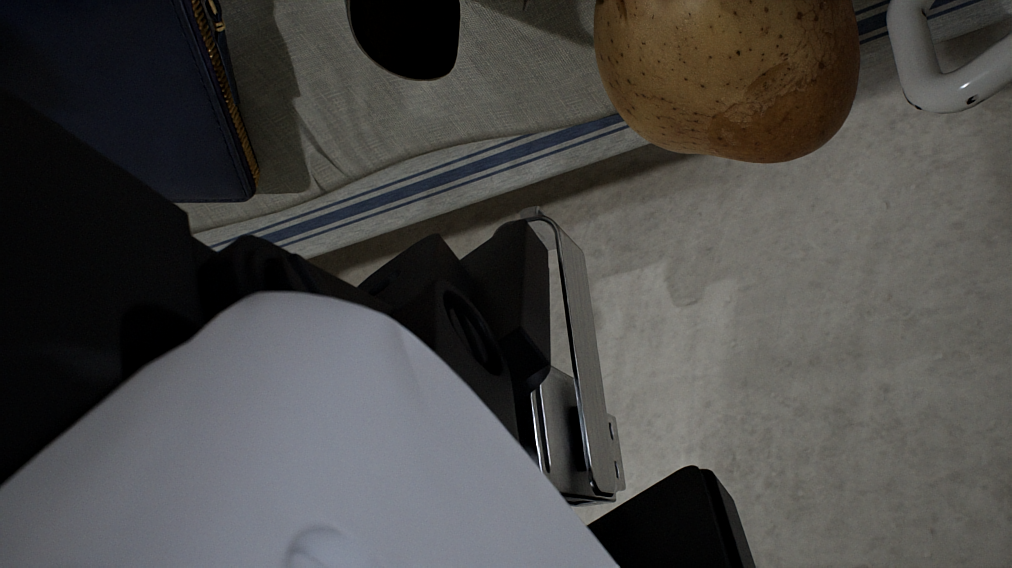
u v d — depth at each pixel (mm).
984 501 361
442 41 324
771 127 304
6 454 51
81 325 62
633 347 467
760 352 434
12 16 340
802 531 384
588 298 155
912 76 277
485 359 99
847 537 375
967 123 451
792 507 390
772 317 441
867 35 355
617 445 170
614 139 396
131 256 71
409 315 95
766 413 417
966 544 356
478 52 366
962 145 446
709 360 444
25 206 64
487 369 102
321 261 616
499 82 376
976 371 387
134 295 68
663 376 451
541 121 388
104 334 63
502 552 53
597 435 143
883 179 455
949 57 476
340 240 450
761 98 298
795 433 406
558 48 363
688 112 306
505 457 64
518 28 357
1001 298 399
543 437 126
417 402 57
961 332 399
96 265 67
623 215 517
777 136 306
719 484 150
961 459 372
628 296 486
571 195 544
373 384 53
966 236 421
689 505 145
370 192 425
